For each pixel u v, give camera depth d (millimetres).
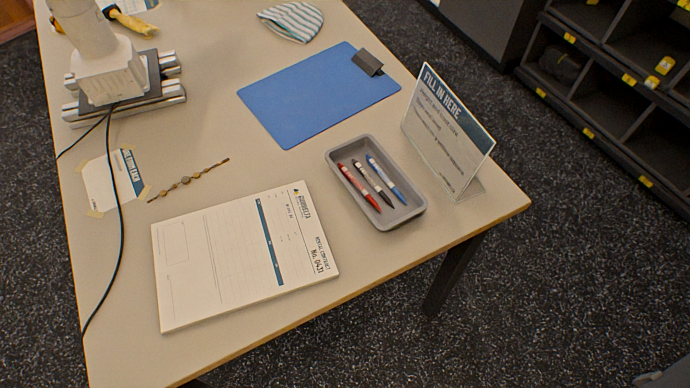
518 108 1871
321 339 1320
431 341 1305
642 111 1674
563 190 1611
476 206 722
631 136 1559
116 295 650
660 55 1432
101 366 590
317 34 1019
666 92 1355
